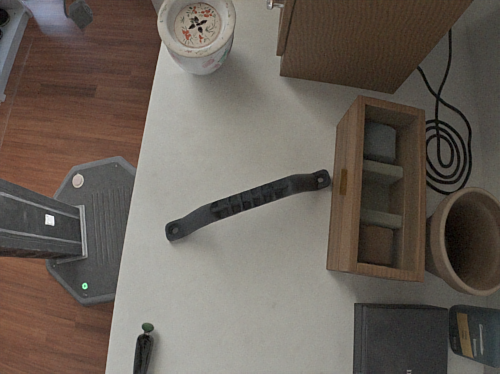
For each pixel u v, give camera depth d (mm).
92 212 1094
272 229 405
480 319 319
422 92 452
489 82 424
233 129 433
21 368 1193
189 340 374
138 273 390
